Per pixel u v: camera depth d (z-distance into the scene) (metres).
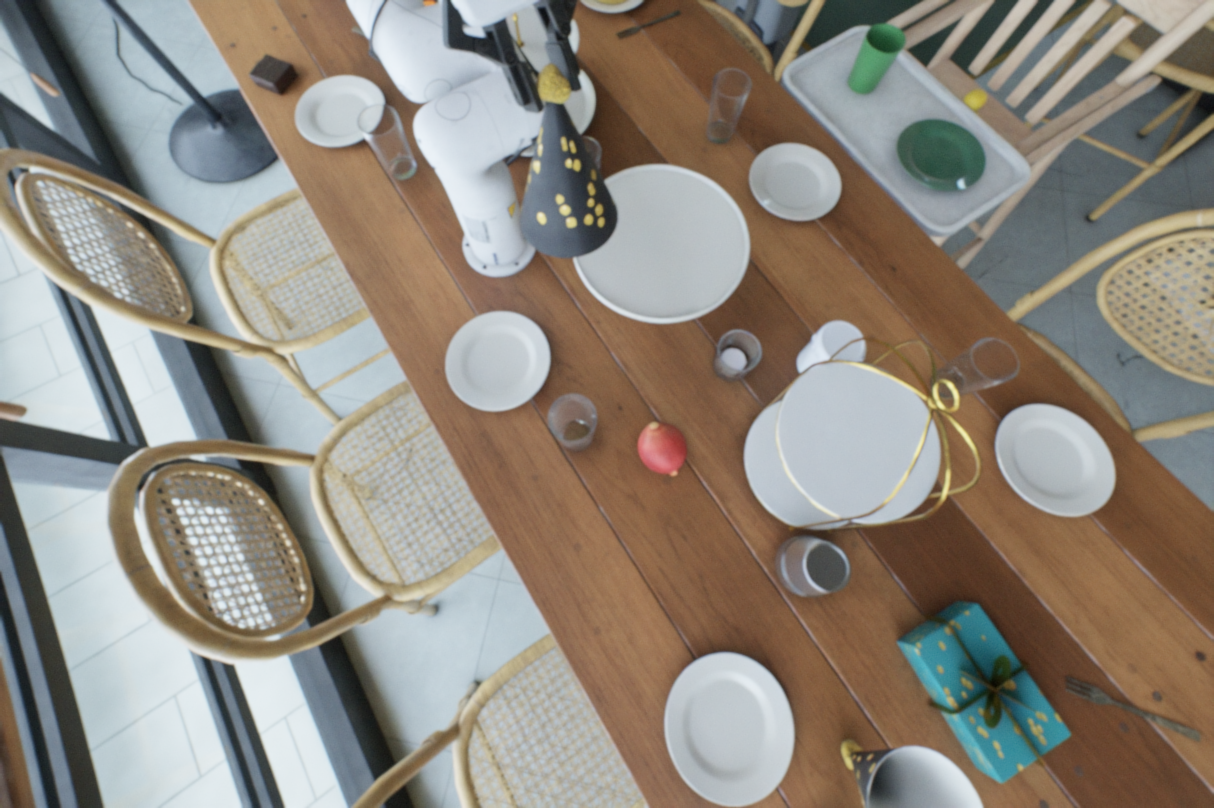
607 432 0.846
